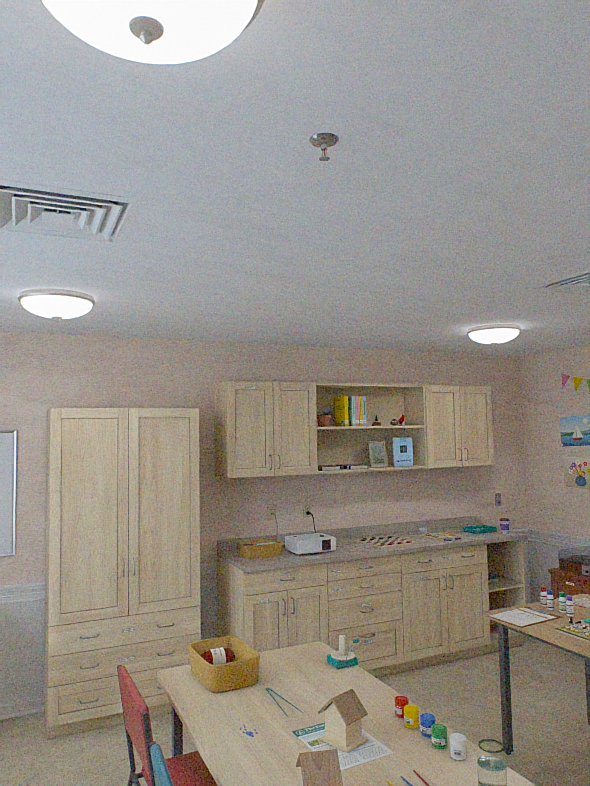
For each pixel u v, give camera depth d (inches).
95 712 138.31
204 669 93.64
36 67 44.34
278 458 169.72
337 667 100.16
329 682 94.98
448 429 195.62
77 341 160.78
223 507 174.31
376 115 51.96
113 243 84.81
